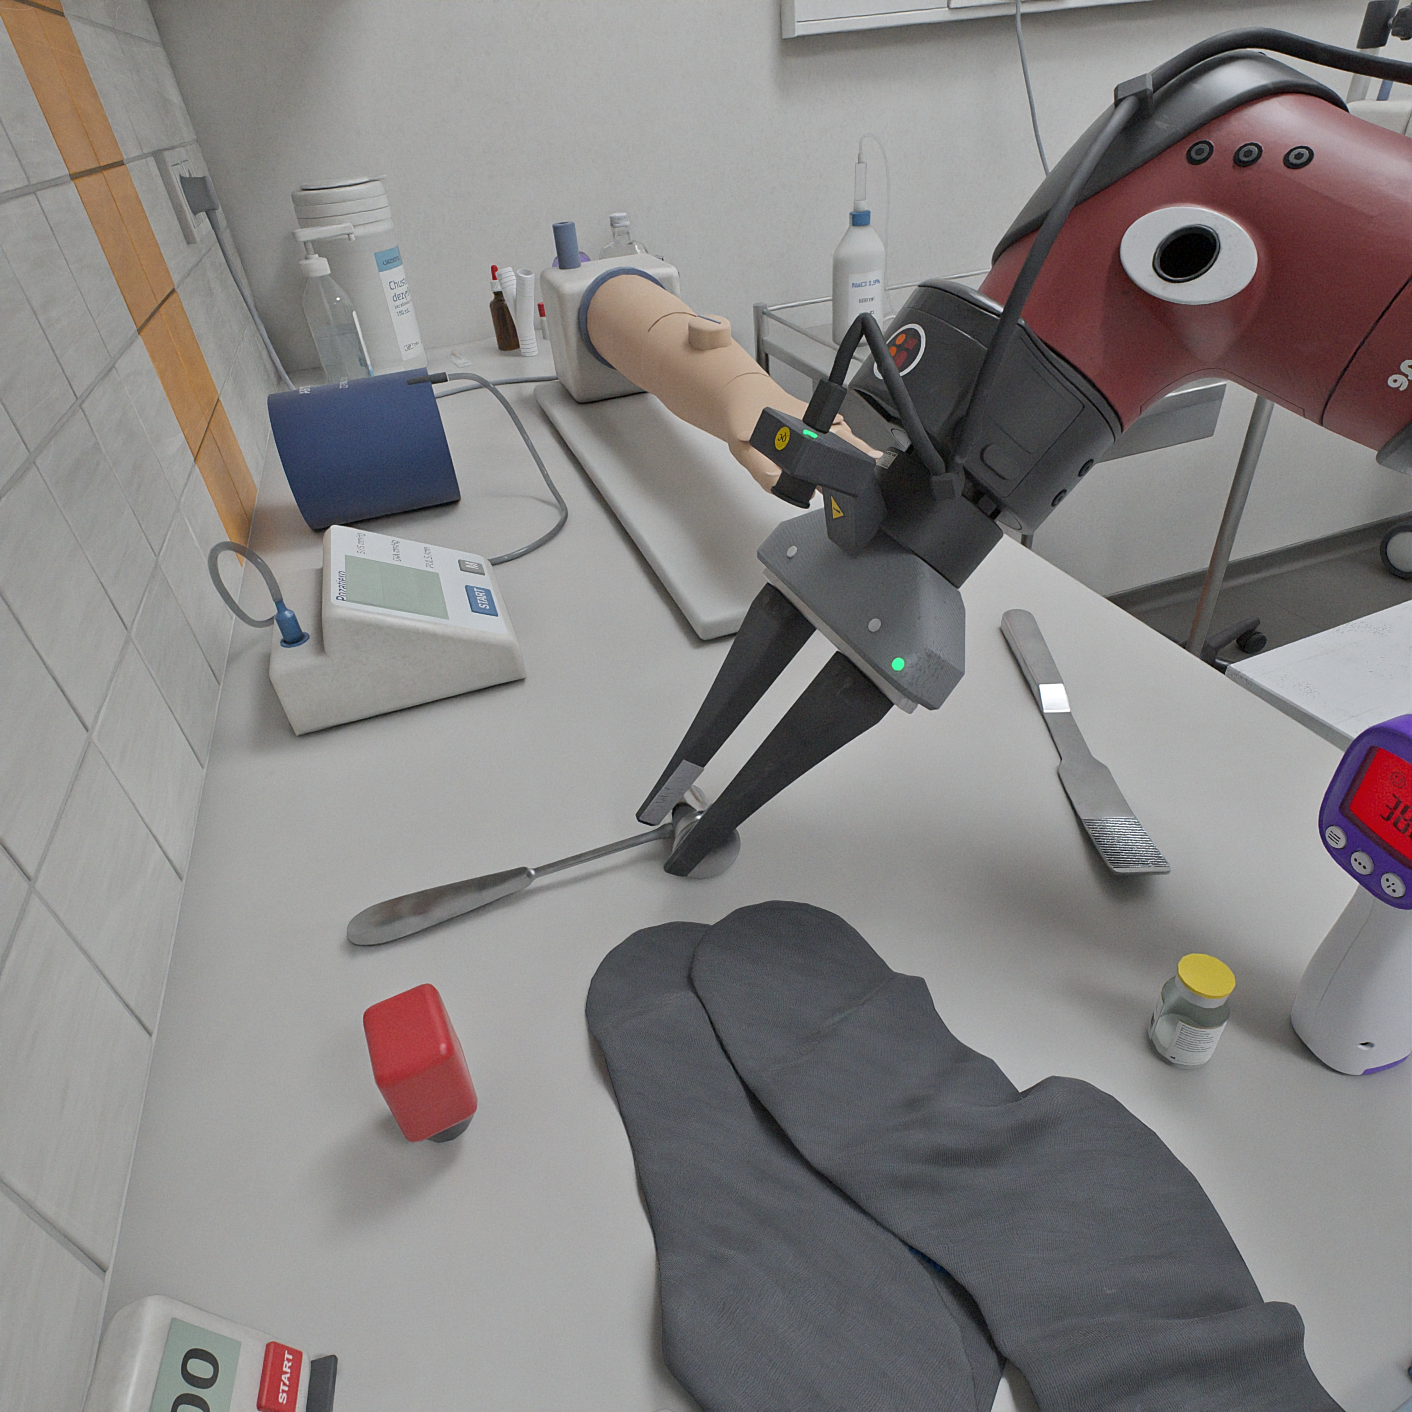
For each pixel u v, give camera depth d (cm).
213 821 50.5
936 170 150.5
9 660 35.5
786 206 145.7
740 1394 25.6
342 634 53.0
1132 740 49.3
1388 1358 26.1
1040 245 29.0
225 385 91.7
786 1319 27.3
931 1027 35.4
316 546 80.6
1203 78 30.4
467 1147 33.7
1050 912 40.3
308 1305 29.7
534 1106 34.8
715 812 40.2
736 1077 34.8
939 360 32.0
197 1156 34.3
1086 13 144.8
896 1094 33.5
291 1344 27.3
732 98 134.7
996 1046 35.2
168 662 53.1
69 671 40.2
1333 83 165.9
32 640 37.8
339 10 114.6
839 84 138.5
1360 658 64.1
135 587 51.1
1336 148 28.5
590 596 68.4
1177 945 38.3
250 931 43.5
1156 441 126.0
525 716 56.2
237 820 50.4
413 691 56.7
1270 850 42.1
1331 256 28.3
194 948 42.9
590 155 132.6
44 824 34.7
